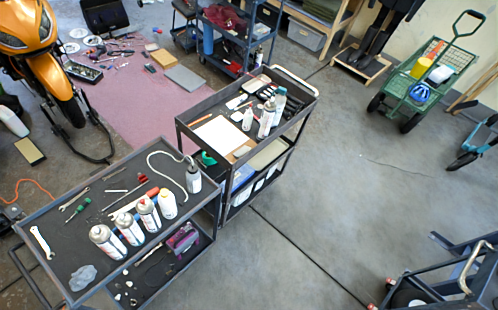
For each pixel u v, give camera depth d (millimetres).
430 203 2152
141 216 852
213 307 1656
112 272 881
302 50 3083
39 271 1690
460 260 1310
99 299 1634
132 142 2244
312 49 3107
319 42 3189
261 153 1673
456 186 2256
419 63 2309
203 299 1675
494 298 1054
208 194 1076
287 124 1281
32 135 2215
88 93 2494
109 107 2424
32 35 1466
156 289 1547
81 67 2624
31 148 2114
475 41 2364
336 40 3201
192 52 2922
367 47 2865
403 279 1685
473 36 2353
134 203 1029
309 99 1400
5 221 1704
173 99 2532
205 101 1318
